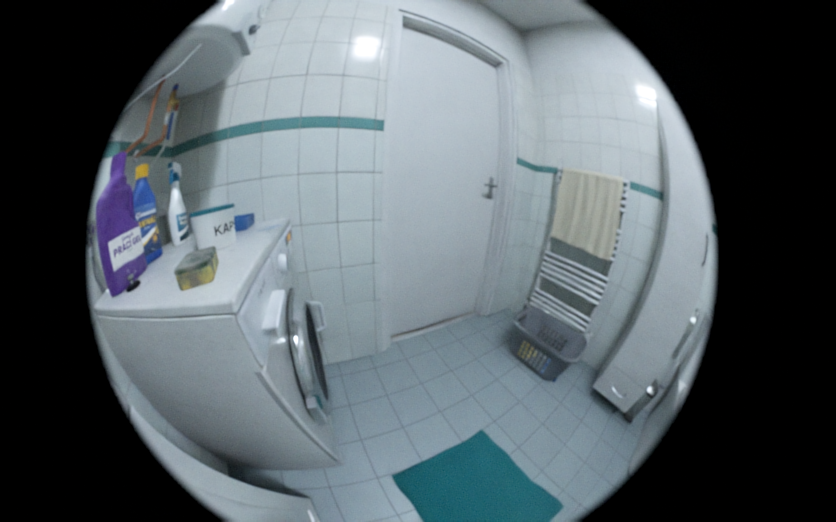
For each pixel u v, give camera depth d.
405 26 0.558
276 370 0.254
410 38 0.610
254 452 0.260
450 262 1.256
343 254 0.827
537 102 0.940
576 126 0.745
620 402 0.359
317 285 0.823
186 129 0.316
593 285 0.867
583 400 0.598
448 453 0.534
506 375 0.928
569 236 0.934
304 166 0.634
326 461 0.398
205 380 0.162
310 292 0.822
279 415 0.245
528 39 0.648
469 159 1.044
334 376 0.926
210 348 0.160
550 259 1.108
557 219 1.011
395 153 0.868
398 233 1.030
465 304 1.486
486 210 1.236
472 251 1.309
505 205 1.176
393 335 1.288
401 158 0.890
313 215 0.717
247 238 0.394
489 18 0.538
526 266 1.398
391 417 0.726
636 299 0.552
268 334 0.259
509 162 1.068
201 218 0.259
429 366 1.039
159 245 0.240
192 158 0.391
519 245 1.354
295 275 0.701
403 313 1.244
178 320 0.128
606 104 0.449
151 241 0.203
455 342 1.228
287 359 0.342
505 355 1.081
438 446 0.578
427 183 0.994
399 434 0.641
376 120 0.673
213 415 0.179
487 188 1.176
